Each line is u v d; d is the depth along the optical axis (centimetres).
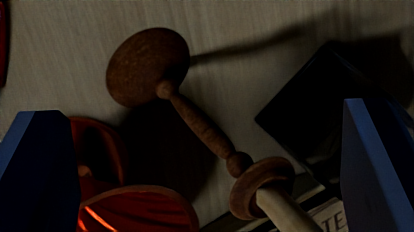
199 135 46.2
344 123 14.5
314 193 64.5
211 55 54.0
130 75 50.2
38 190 11.9
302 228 39.2
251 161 43.8
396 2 60.7
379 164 11.9
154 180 57.6
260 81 57.7
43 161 12.7
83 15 47.3
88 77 49.9
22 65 47.0
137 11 49.1
